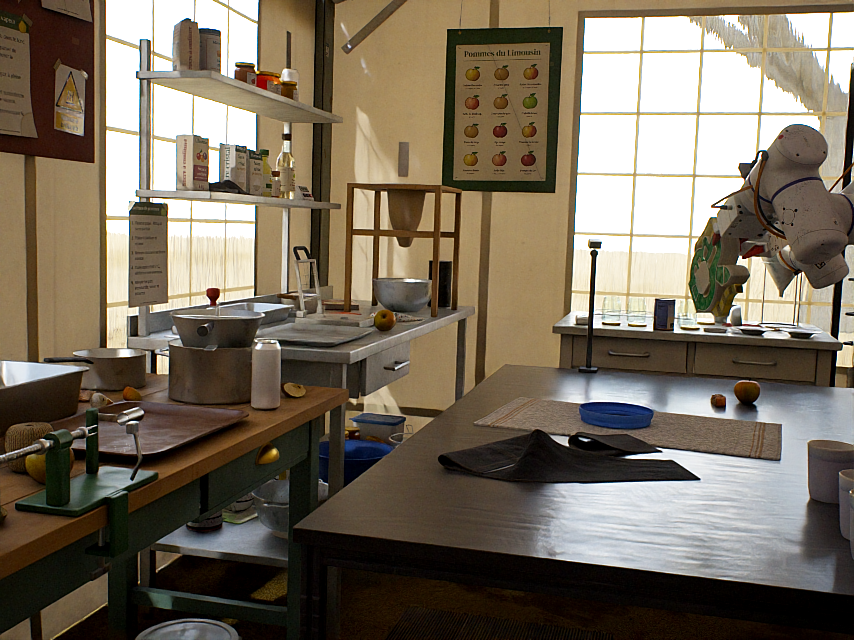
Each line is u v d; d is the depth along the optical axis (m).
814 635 2.834
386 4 4.287
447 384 4.374
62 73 2.508
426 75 4.272
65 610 2.694
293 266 4.182
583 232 4.156
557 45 4.092
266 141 3.847
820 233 1.731
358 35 4.247
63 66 2.510
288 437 2.250
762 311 3.747
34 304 2.485
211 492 1.876
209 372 2.175
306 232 4.301
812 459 1.684
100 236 2.751
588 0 4.060
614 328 3.376
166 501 1.713
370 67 4.338
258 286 3.855
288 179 3.373
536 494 1.664
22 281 2.439
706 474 1.845
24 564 1.227
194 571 3.181
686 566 1.327
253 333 2.257
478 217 4.270
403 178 4.344
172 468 1.621
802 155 1.762
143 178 2.661
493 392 2.691
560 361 3.451
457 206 3.857
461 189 4.256
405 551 1.396
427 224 4.332
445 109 4.242
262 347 2.124
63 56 2.510
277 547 2.749
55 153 2.501
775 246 2.247
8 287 2.388
